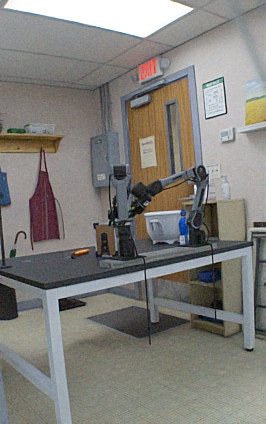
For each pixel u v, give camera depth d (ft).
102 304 12.597
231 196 9.387
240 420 5.147
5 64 10.665
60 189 13.257
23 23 8.295
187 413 5.512
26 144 12.480
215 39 9.315
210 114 9.680
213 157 9.756
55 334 4.977
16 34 8.808
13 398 6.309
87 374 7.215
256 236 8.531
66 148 13.420
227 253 7.172
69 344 8.970
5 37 8.899
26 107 12.553
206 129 9.864
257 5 8.078
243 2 7.936
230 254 7.227
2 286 11.267
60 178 13.265
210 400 5.836
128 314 11.145
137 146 12.267
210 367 7.093
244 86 8.770
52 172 13.089
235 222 8.842
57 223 12.950
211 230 9.916
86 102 13.927
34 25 8.456
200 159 10.065
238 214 8.914
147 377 6.908
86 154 13.893
